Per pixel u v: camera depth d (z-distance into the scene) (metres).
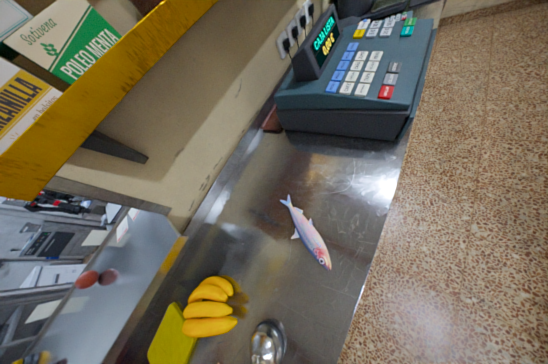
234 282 0.429
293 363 0.290
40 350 0.478
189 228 0.560
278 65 0.708
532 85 0.931
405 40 0.372
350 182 0.404
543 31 1.034
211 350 0.372
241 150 0.660
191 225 0.563
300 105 0.463
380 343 0.766
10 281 2.421
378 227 0.329
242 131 0.657
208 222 0.590
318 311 0.311
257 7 0.521
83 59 0.196
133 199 0.399
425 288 0.779
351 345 0.813
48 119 0.144
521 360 0.561
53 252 2.457
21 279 2.513
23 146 0.137
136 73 0.187
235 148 0.631
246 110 0.637
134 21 0.301
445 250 0.806
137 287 0.384
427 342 0.695
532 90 0.920
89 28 0.191
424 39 0.354
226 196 0.609
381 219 0.333
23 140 0.136
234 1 0.451
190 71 0.419
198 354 0.382
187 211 0.554
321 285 0.330
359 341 0.806
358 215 0.359
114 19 0.279
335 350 0.271
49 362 0.422
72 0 0.174
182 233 0.548
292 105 0.480
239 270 0.439
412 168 1.065
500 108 0.963
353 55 0.408
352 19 0.552
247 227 0.495
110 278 0.467
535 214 0.705
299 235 0.386
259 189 0.544
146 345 0.468
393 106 0.320
